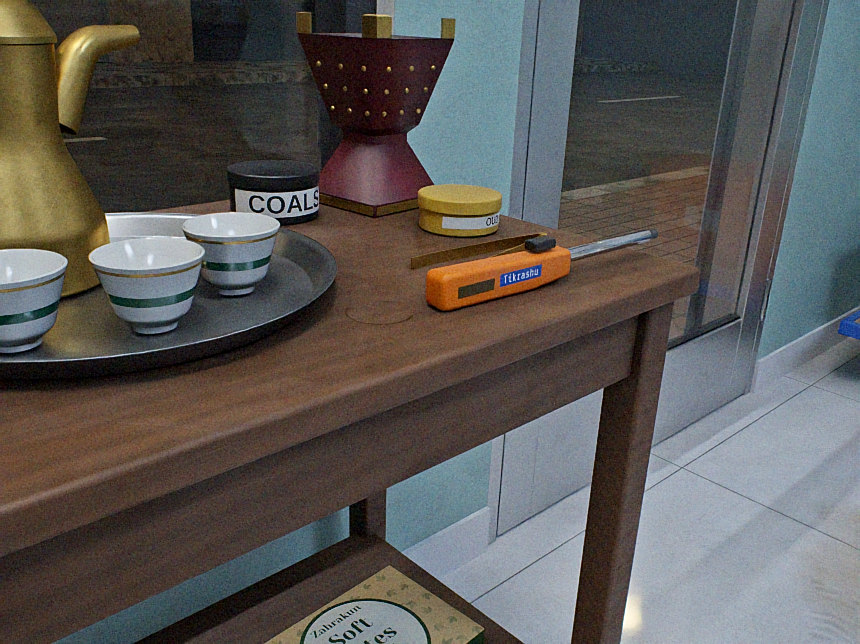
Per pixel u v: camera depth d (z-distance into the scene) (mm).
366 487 472
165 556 387
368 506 999
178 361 424
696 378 1729
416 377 441
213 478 393
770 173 1686
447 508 1246
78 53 521
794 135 1707
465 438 524
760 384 1970
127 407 381
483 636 812
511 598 1237
